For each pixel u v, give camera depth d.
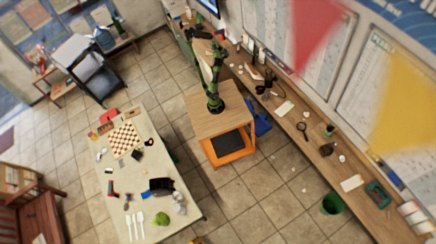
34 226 2.354
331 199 2.442
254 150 2.773
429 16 0.737
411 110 0.205
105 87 3.636
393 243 1.351
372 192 1.533
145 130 2.430
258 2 1.835
